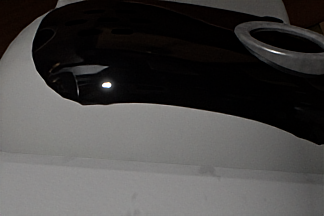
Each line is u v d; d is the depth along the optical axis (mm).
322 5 266
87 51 113
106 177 84
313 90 111
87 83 110
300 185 83
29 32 124
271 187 82
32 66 115
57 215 76
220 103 108
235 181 83
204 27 118
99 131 110
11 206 77
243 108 108
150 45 112
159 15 121
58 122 111
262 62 112
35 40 119
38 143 113
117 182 83
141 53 111
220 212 77
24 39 122
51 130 112
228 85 109
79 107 110
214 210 77
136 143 109
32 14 330
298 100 110
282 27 124
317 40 121
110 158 110
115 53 112
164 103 108
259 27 123
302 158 109
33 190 81
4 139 118
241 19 125
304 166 109
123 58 111
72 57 113
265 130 108
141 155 109
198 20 121
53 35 118
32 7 327
